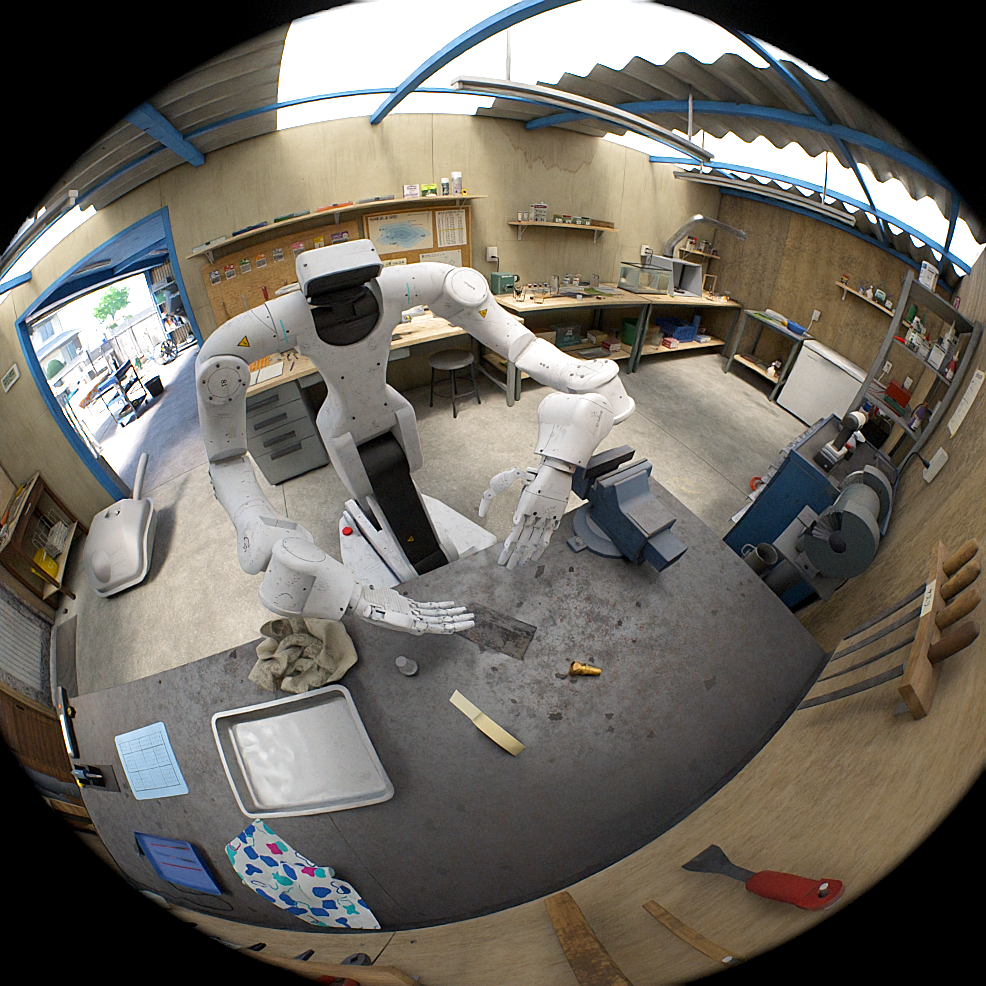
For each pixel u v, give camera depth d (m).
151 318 3.995
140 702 0.352
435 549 1.066
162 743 0.306
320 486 1.941
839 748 0.172
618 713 0.458
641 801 0.343
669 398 2.695
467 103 0.860
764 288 2.596
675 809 0.321
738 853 0.123
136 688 0.371
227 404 0.435
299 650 0.492
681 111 0.566
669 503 0.768
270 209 1.125
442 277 0.540
